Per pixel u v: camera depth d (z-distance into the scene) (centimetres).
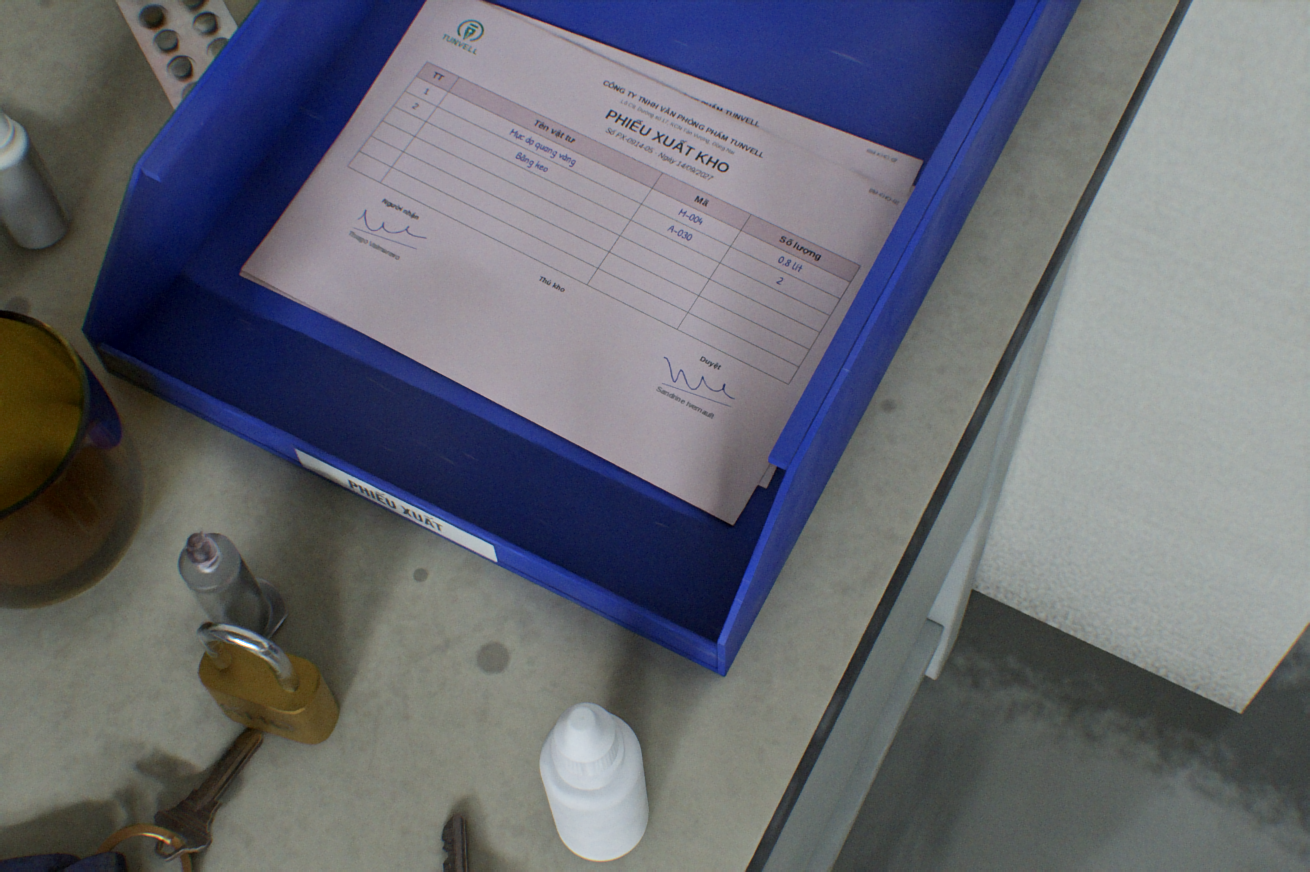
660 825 60.3
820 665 62.5
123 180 72.2
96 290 65.5
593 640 63.2
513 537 64.6
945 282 69.0
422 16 74.7
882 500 65.2
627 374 67.1
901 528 64.7
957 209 67.1
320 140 72.3
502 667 62.9
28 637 63.9
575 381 67.0
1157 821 135.5
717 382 66.8
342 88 73.3
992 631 142.3
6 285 70.3
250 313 68.9
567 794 54.5
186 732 62.2
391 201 70.7
